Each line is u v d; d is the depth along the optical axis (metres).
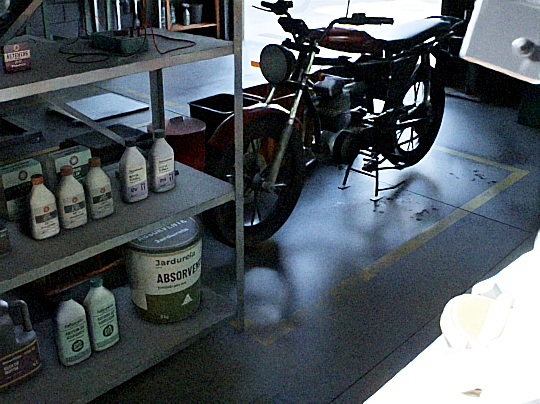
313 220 3.075
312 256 2.749
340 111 2.925
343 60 2.913
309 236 2.921
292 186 2.886
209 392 1.947
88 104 4.836
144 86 5.463
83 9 6.593
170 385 1.973
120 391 1.941
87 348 1.920
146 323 2.112
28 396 1.765
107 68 1.525
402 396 0.696
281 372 2.040
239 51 1.830
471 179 3.582
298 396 1.935
